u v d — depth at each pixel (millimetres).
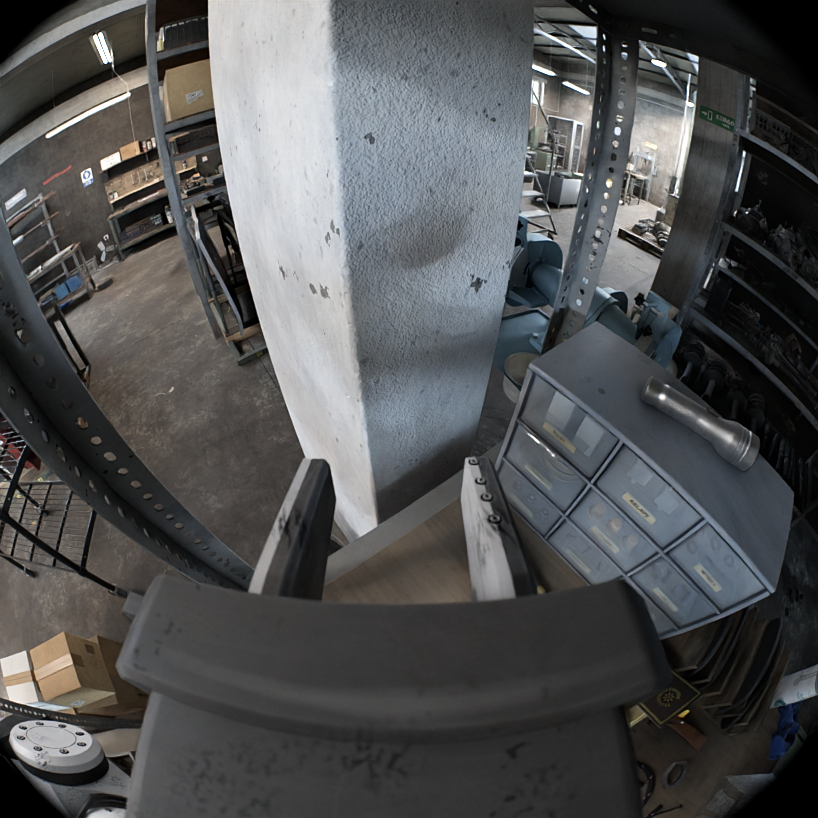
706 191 1781
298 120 225
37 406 132
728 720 175
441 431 596
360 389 407
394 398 456
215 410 1910
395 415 481
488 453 641
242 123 330
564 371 366
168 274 3423
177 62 1104
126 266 3965
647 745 233
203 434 1787
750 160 1393
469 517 105
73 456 162
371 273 312
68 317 3081
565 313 494
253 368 2154
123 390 2055
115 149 3251
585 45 4279
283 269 441
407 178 265
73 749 50
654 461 280
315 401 629
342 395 465
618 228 4653
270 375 2105
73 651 576
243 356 2172
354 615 50
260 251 508
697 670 247
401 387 450
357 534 1037
